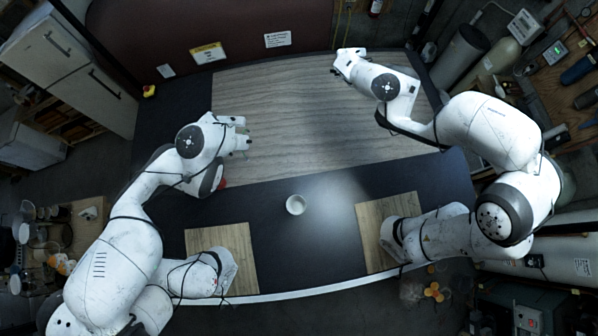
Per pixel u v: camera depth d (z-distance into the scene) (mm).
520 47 989
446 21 1809
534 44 969
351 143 999
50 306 153
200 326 1424
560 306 624
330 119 1037
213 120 518
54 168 1837
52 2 394
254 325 1449
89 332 159
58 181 1784
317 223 892
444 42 2001
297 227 887
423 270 1572
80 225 846
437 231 466
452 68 1647
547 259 766
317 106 1058
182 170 420
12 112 1159
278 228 886
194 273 475
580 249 566
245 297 797
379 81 426
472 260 1503
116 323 185
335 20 1777
